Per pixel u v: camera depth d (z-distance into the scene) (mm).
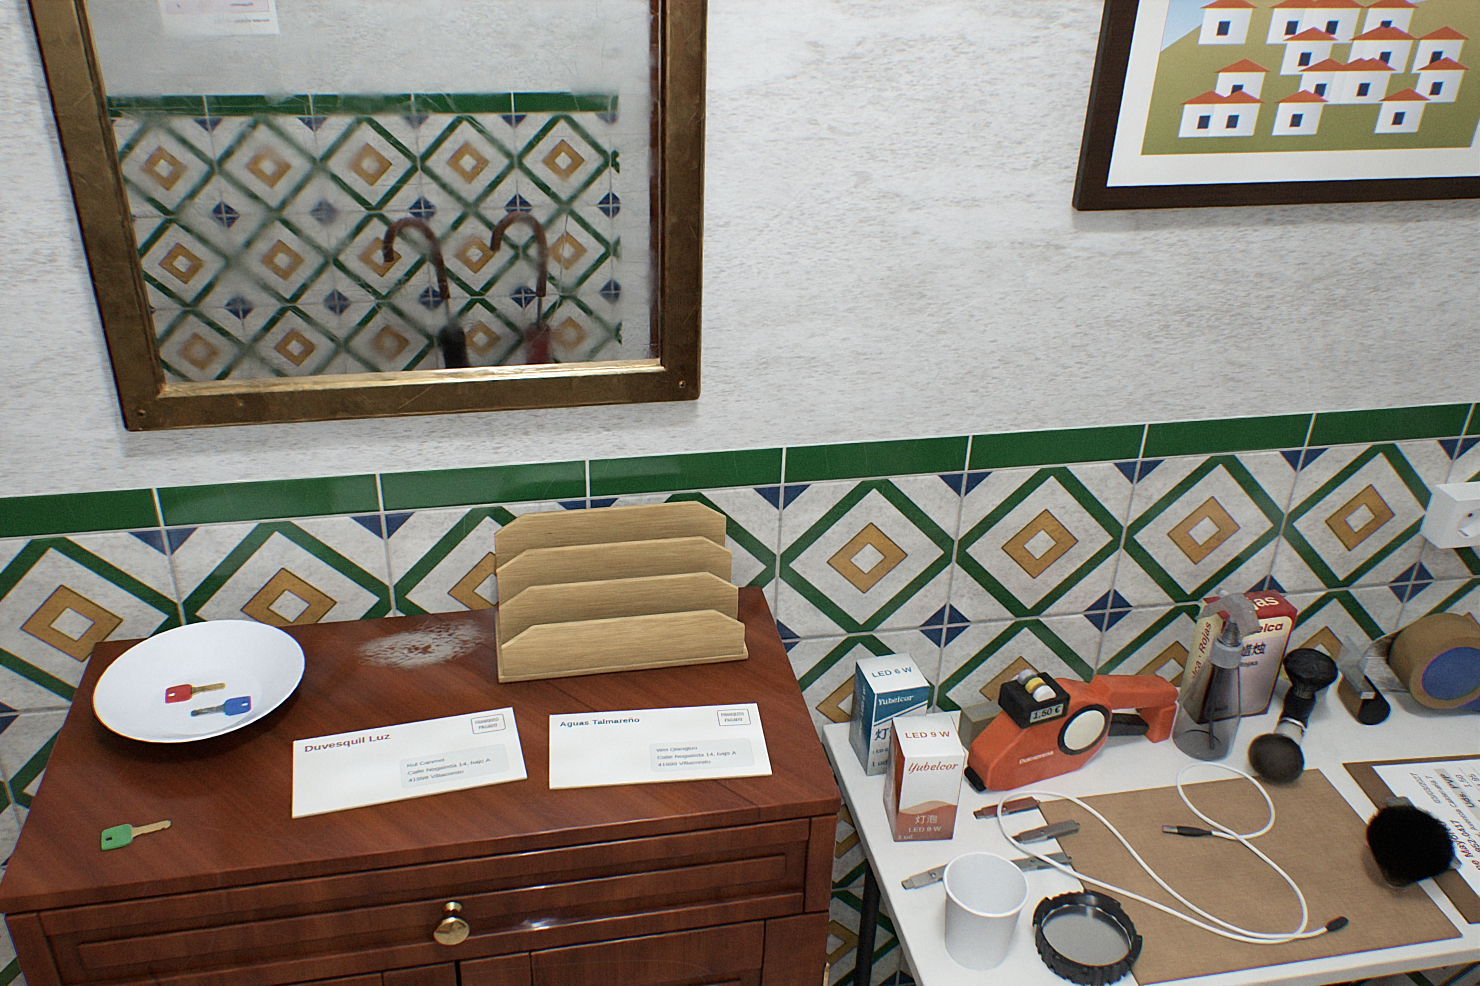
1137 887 1272
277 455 1201
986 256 1245
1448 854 1232
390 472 1230
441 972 1093
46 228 1063
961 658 1489
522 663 1200
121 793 1065
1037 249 1253
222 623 1223
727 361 1245
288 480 1213
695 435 1278
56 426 1146
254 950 1049
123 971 1032
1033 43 1152
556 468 1263
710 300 1211
